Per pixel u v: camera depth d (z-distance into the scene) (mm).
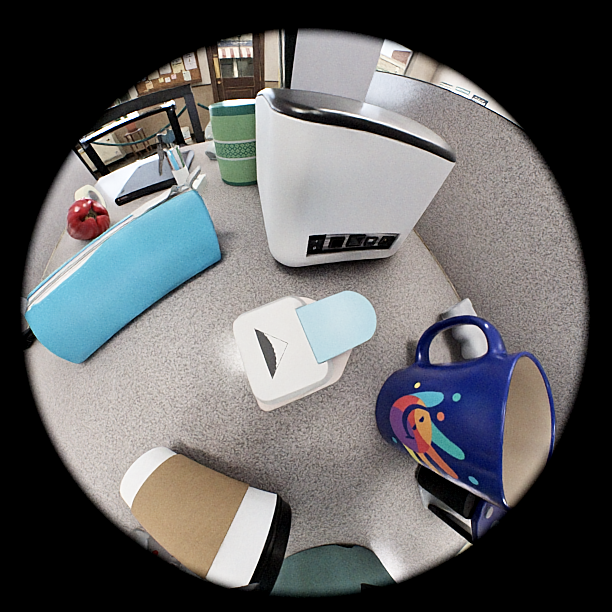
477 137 86
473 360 68
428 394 78
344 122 50
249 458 99
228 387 117
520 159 63
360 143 59
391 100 140
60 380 82
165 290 127
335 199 90
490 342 64
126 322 114
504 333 129
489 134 74
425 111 114
